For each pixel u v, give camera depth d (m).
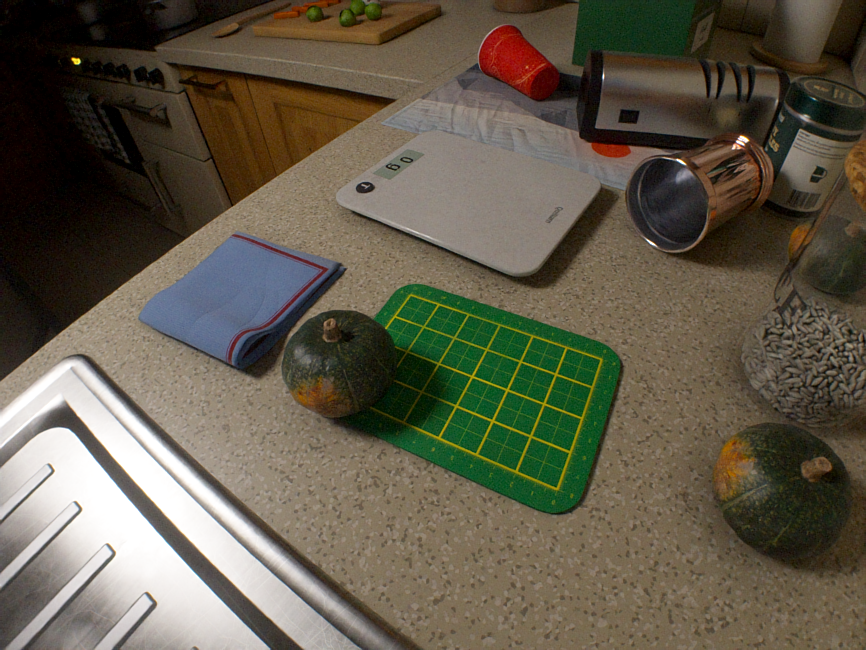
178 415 0.303
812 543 0.184
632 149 0.496
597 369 0.301
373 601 0.220
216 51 0.904
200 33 1.044
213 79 1.033
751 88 0.428
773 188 0.393
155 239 2.011
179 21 1.122
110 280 1.839
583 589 0.216
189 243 0.436
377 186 0.444
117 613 0.221
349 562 0.234
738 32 0.815
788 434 0.209
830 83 0.348
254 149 1.133
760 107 0.429
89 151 1.980
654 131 0.479
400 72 0.706
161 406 0.309
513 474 0.258
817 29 0.614
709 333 0.317
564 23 0.856
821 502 0.186
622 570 0.220
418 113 0.591
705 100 0.441
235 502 0.256
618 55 0.457
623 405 0.284
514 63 0.577
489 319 0.338
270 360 0.330
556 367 0.305
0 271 1.038
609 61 0.454
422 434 0.279
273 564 0.232
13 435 0.295
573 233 0.403
